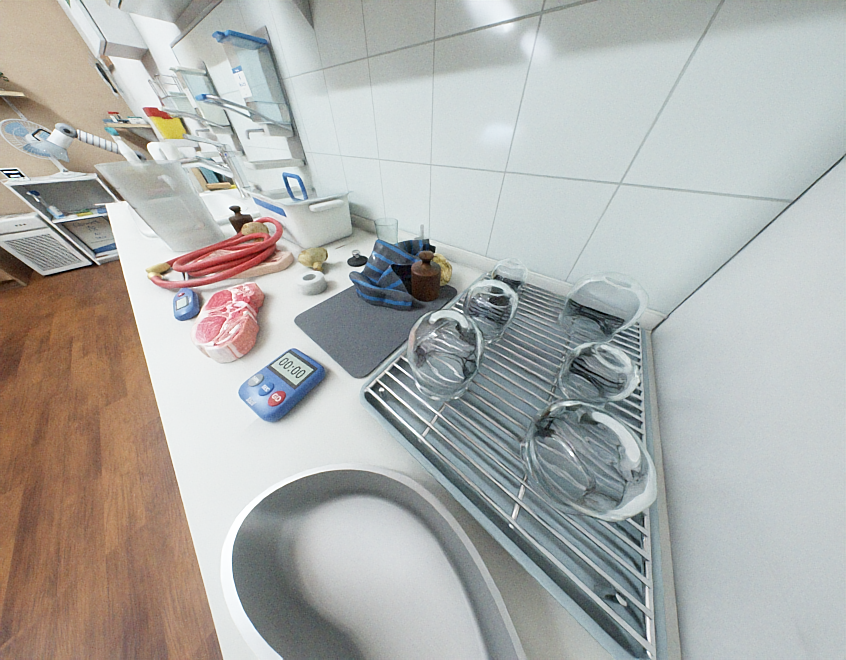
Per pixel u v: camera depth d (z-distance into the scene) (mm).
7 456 873
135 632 570
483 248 414
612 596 118
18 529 714
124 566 655
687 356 223
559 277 353
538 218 327
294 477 145
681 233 244
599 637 109
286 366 237
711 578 122
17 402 1045
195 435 198
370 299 337
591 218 287
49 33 1697
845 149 167
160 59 967
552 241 332
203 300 356
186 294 343
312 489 154
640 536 141
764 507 116
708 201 221
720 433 156
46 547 684
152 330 302
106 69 1574
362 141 467
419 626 122
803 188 186
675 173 225
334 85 437
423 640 119
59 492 788
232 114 785
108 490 793
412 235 512
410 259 386
